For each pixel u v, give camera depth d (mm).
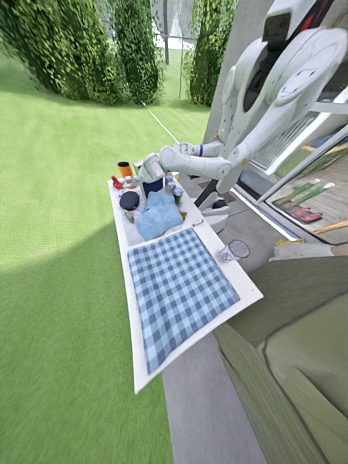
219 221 1155
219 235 1489
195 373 842
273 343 355
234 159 495
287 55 422
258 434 659
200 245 582
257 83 520
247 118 544
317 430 297
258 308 498
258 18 1369
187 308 429
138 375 352
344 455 281
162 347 353
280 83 430
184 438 748
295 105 385
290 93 378
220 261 548
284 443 427
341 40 346
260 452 758
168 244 578
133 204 687
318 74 351
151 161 435
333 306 419
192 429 759
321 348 342
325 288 501
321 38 380
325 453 297
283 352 340
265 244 1448
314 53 378
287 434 388
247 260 1312
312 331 370
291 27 407
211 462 732
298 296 498
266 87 466
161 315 405
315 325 380
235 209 1786
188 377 833
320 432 295
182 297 449
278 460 536
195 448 740
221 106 1829
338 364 322
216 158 497
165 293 454
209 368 858
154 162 439
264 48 491
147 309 402
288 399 318
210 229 655
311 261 772
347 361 325
